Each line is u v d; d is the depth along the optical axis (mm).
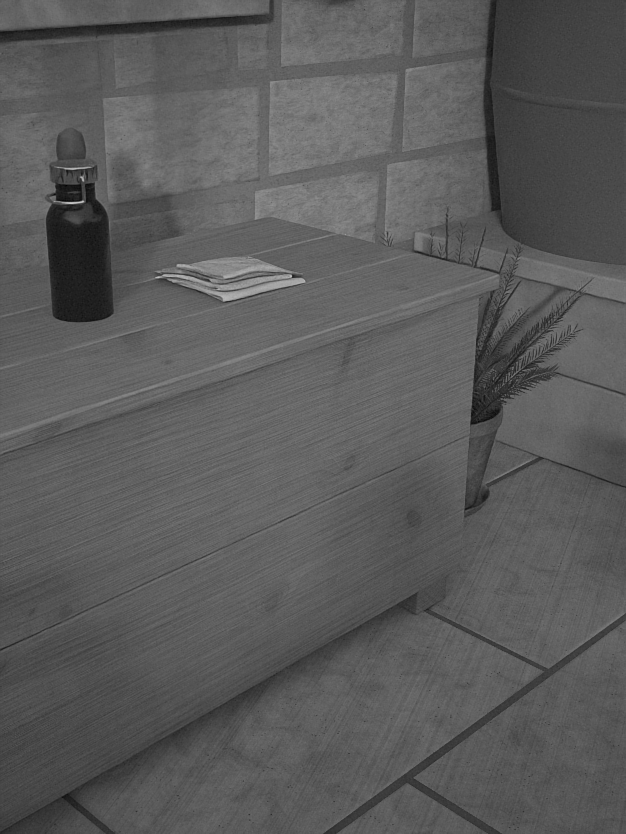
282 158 2084
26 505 1197
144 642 1376
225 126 1973
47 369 1285
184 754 1500
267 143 2054
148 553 1340
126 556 1317
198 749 1509
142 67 1821
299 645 1593
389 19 2184
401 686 1639
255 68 1986
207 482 1377
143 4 1732
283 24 2001
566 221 2157
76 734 1339
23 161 1718
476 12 2356
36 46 1681
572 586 1889
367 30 2151
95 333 1395
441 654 1711
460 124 2422
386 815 1406
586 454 2253
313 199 2171
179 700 1449
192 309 1484
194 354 1334
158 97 1857
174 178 1925
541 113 2102
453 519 1782
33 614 1244
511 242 2282
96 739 1364
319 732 1544
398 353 1569
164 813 1402
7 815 1297
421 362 1612
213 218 2012
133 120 1834
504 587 1883
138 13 1730
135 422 1271
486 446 2057
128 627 1350
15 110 1687
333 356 1476
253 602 1498
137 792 1434
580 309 2175
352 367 1509
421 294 1556
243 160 2023
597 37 1986
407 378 1599
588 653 1720
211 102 1937
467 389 1711
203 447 1356
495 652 1718
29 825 1381
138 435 1279
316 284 1591
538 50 2071
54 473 1211
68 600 1273
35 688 1275
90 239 1397
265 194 2082
